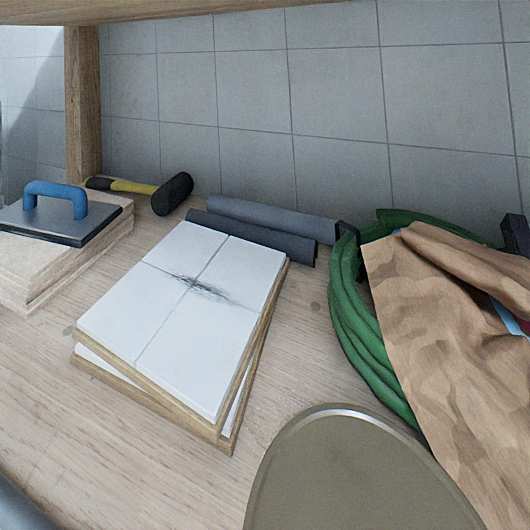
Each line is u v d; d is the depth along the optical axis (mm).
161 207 608
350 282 363
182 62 785
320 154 622
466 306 310
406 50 559
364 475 191
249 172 691
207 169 741
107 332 340
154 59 827
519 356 252
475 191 507
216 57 740
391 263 367
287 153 653
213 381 286
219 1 423
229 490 239
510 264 326
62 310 409
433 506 177
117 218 545
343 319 335
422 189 541
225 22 732
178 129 784
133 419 287
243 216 567
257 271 416
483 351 274
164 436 273
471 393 235
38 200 576
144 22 848
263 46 686
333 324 354
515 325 300
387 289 343
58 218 513
